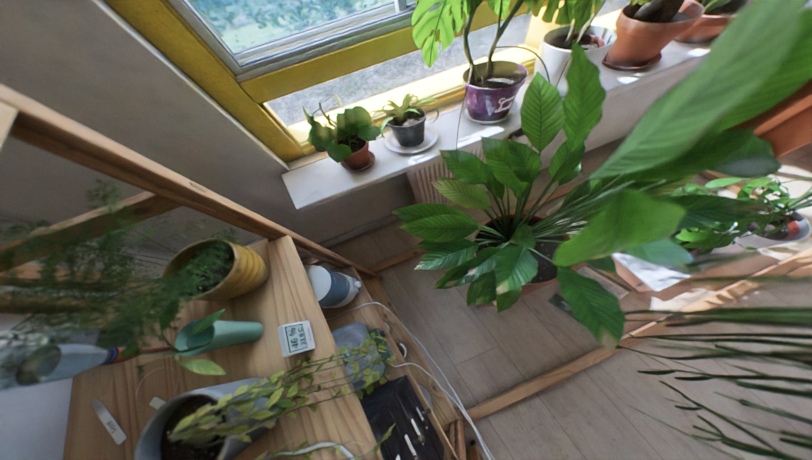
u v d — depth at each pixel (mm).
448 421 997
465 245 502
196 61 587
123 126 608
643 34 836
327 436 412
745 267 1272
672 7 808
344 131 700
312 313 519
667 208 186
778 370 1059
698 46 993
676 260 268
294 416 393
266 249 614
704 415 1019
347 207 1322
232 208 478
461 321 1317
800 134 1412
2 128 218
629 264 1225
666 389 1075
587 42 860
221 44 591
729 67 162
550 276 634
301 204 846
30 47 446
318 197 852
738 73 157
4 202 655
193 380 483
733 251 1089
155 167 358
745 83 154
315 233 1436
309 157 960
